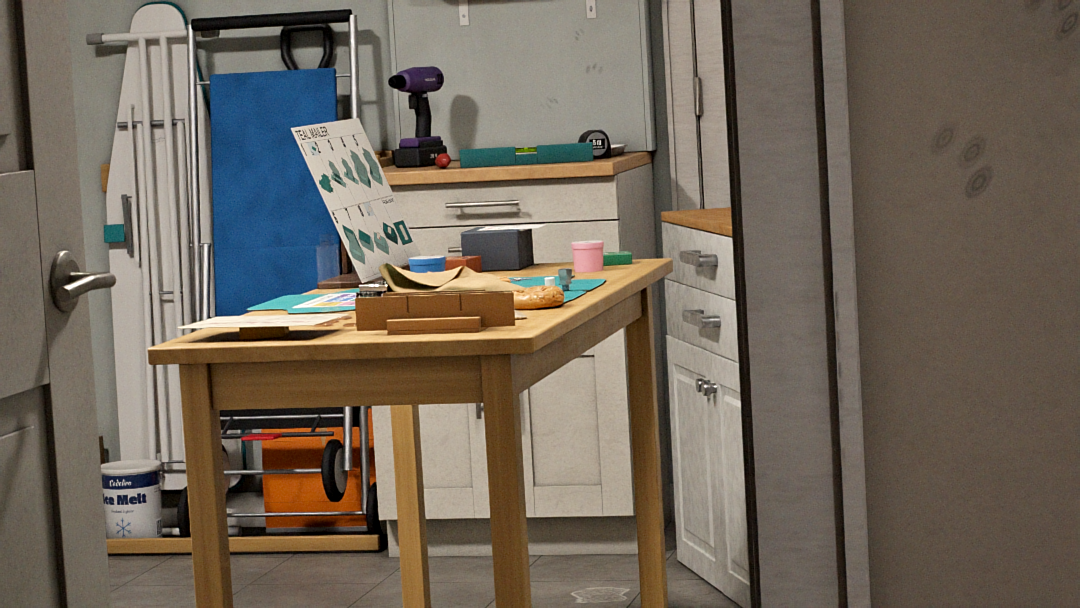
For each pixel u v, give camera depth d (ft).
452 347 12.660
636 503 16.390
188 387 13.035
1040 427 5.257
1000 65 5.197
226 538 13.194
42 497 8.989
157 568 20.503
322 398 12.936
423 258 15.457
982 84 5.209
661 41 20.900
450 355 12.671
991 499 5.293
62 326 9.123
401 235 16.552
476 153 19.756
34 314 8.915
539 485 19.909
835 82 5.210
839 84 5.209
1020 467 5.273
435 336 12.778
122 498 21.161
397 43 21.095
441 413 20.010
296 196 21.056
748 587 17.738
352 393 12.900
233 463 21.769
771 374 5.322
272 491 21.632
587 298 14.191
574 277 15.460
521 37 20.878
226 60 21.675
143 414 21.910
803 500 5.330
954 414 5.290
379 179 16.624
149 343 21.691
